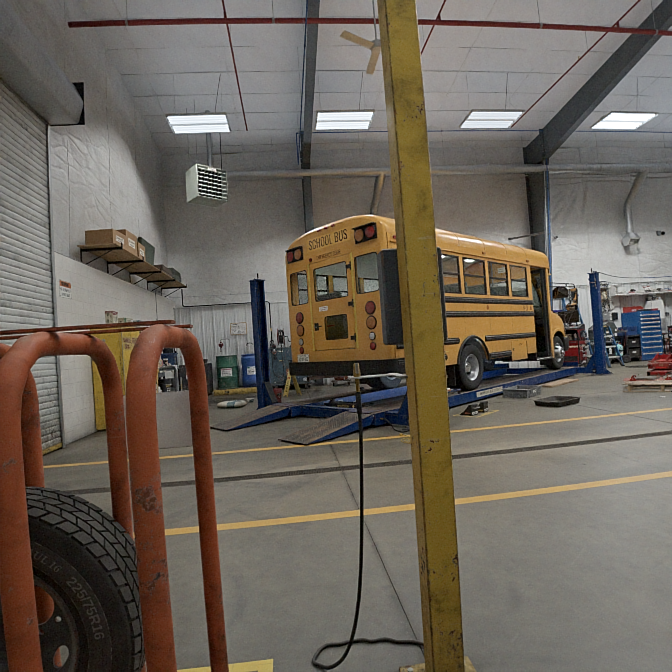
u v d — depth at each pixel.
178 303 12.791
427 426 1.332
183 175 12.885
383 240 6.219
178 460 4.758
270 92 10.574
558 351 10.304
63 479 4.233
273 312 12.876
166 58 9.156
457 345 7.238
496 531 2.494
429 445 1.331
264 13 8.280
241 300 12.982
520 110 10.073
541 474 3.435
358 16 8.556
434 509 1.328
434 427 1.334
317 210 13.257
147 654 0.842
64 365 6.206
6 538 0.816
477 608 1.786
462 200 13.731
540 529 2.470
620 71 9.770
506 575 2.020
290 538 2.605
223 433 6.210
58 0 6.794
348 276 6.712
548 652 1.493
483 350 7.872
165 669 0.844
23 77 4.869
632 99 11.798
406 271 1.342
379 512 2.915
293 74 10.016
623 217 14.302
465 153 13.786
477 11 8.573
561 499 2.887
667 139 13.996
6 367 0.863
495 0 8.343
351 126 10.320
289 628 1.745
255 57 9.371
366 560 2.272
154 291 11.379
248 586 2.088
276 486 3.631
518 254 8.953
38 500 1.196
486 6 8.469
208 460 1.411
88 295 7.135
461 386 7.462
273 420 7.073
